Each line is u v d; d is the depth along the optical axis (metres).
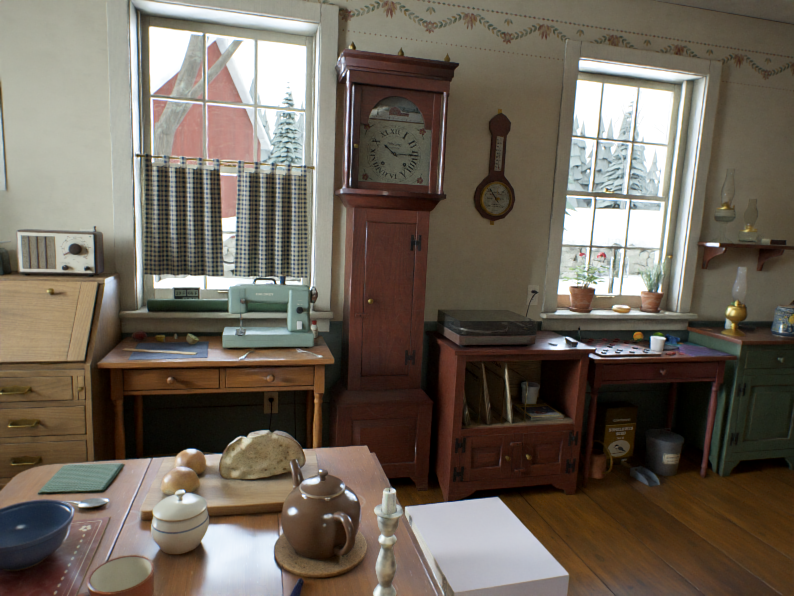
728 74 3.180
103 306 2.257
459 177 2.878
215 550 0.988
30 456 2.083
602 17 2.933
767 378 3.083
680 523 2.591
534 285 3.079
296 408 2.857
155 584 0.891
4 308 2.112
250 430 2.815
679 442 3.050
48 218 2.439
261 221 2.696
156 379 2.209
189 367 2.233
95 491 1.171
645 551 2.349
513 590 1.458
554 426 2.725
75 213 2.462
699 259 3.336
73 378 2.077
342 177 2.728
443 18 2.727
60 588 0.864
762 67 3.228
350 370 2.635
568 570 2.192
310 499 0.951
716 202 3.300
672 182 3.318
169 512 0.956
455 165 2.862
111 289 2.379
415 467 2.751
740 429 3.093
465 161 2.872
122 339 2.593
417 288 2.653
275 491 1.165
